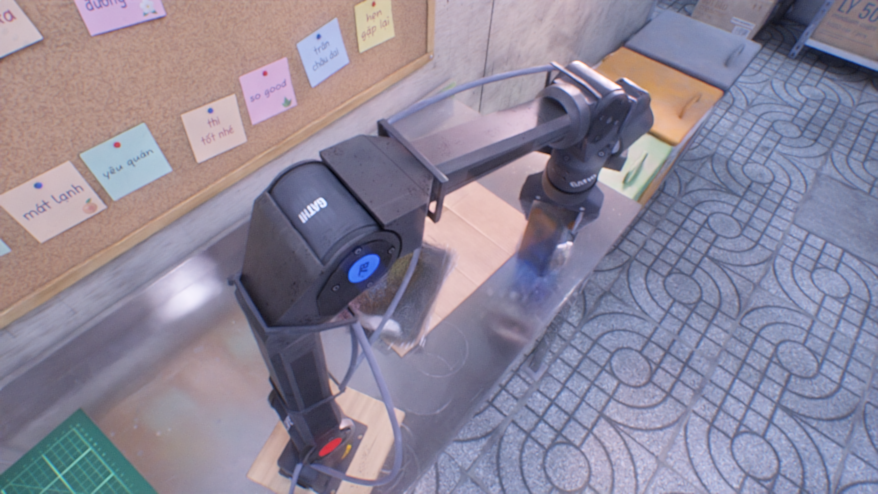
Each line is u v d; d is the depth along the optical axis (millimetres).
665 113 1400
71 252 582
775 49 2702
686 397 1482
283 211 306
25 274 554
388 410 355
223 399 655
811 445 1405
